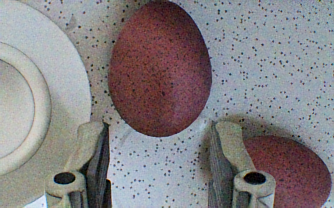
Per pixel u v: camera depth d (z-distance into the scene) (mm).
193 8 405
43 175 295
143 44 346
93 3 386
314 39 433
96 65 389
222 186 249
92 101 390
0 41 281
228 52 415
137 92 344
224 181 246
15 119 287
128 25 359
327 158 445
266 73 424
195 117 362
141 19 354
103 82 392
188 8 404
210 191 293
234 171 253
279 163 372
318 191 382
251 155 377
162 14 354
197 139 413
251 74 421
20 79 282
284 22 425
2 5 283
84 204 243
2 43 271
